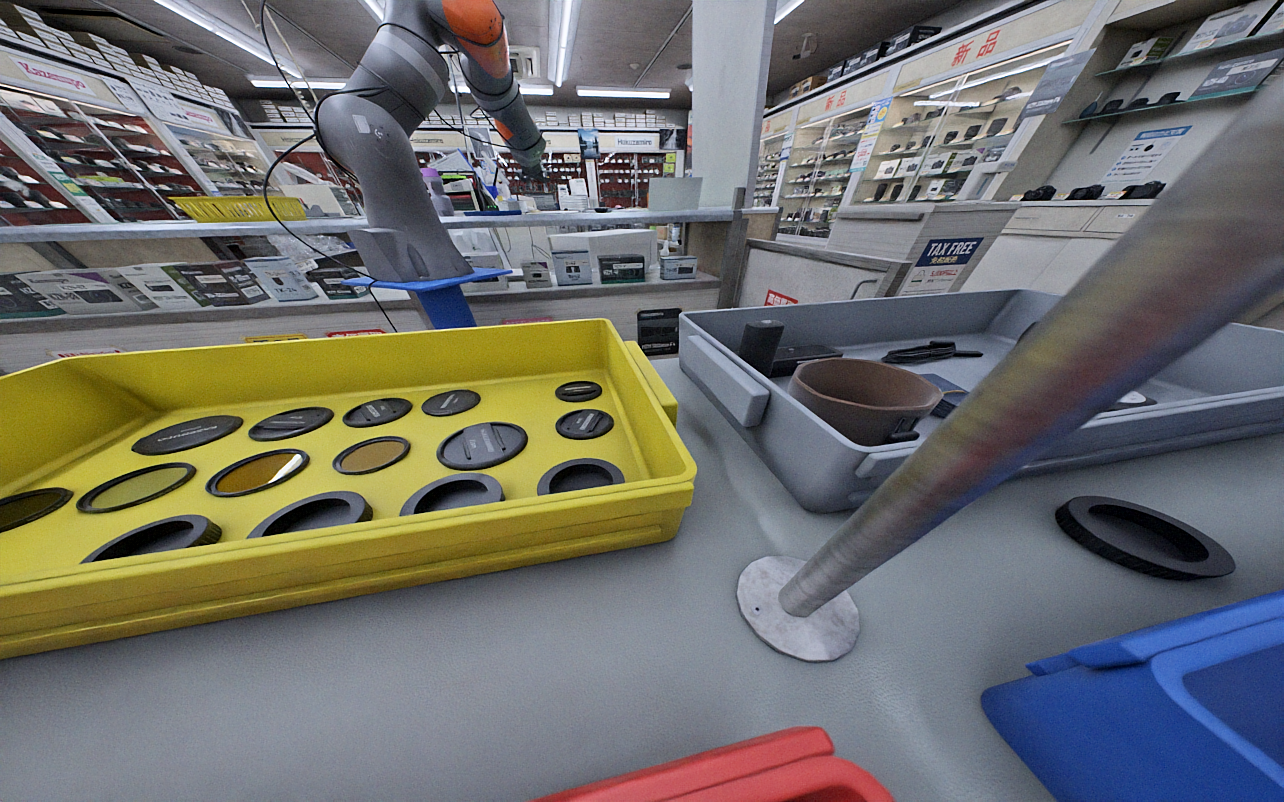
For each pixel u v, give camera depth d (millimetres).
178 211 3289
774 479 258
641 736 134
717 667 154
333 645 165
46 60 2328
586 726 137
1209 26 1619
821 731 79
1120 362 51
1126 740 93
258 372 344
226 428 319
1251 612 100
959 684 146
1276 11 1472
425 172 1071
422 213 839
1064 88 1910
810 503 220
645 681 150
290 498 244
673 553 205
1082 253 1977
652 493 147
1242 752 75
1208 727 78
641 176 5790
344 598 185
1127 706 91
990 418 67
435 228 880
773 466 254
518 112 996
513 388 388
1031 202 2123
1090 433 190
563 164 5469
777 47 3296
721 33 1109
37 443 276
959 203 1542
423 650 162
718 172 1368
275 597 154
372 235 797
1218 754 78
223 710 144
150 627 162
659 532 183
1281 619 98
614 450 285
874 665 153
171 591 135
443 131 4654
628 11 2635
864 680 148
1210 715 80
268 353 333
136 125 2933
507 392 380
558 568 198
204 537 204
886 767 125
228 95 4250
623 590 185
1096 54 1862
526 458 278
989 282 2445
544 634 167
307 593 157
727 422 327
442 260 907
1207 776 80
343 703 145
